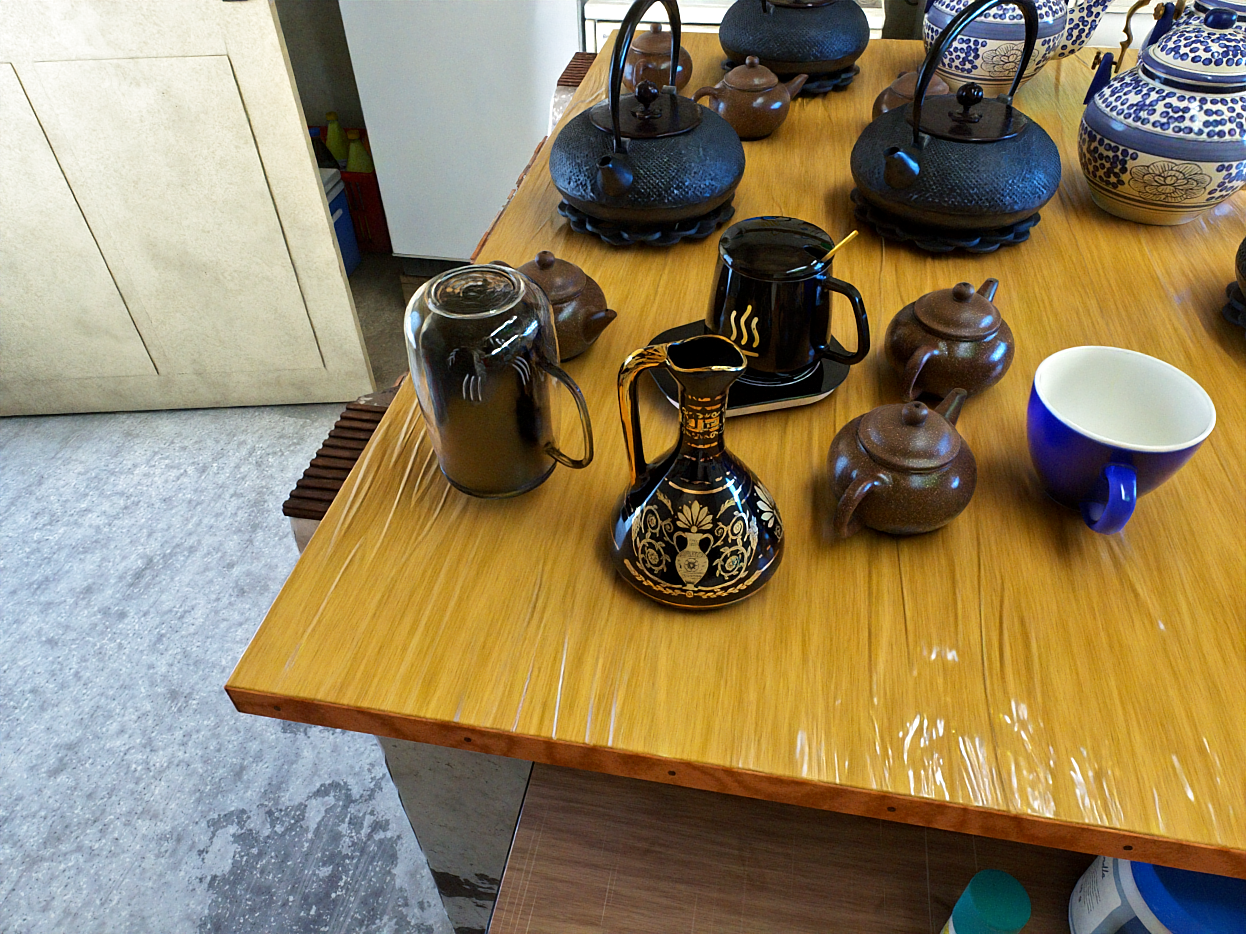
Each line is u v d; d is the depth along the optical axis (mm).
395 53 1978
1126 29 777
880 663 479
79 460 2080
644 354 442
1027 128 762
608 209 771
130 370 2107
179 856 1389
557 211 868
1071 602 506
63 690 1617
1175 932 518
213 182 1798
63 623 1730
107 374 2112
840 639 491
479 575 530
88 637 1704
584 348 671
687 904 633
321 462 649
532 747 459
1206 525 547
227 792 1466
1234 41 733
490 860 971
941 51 694
